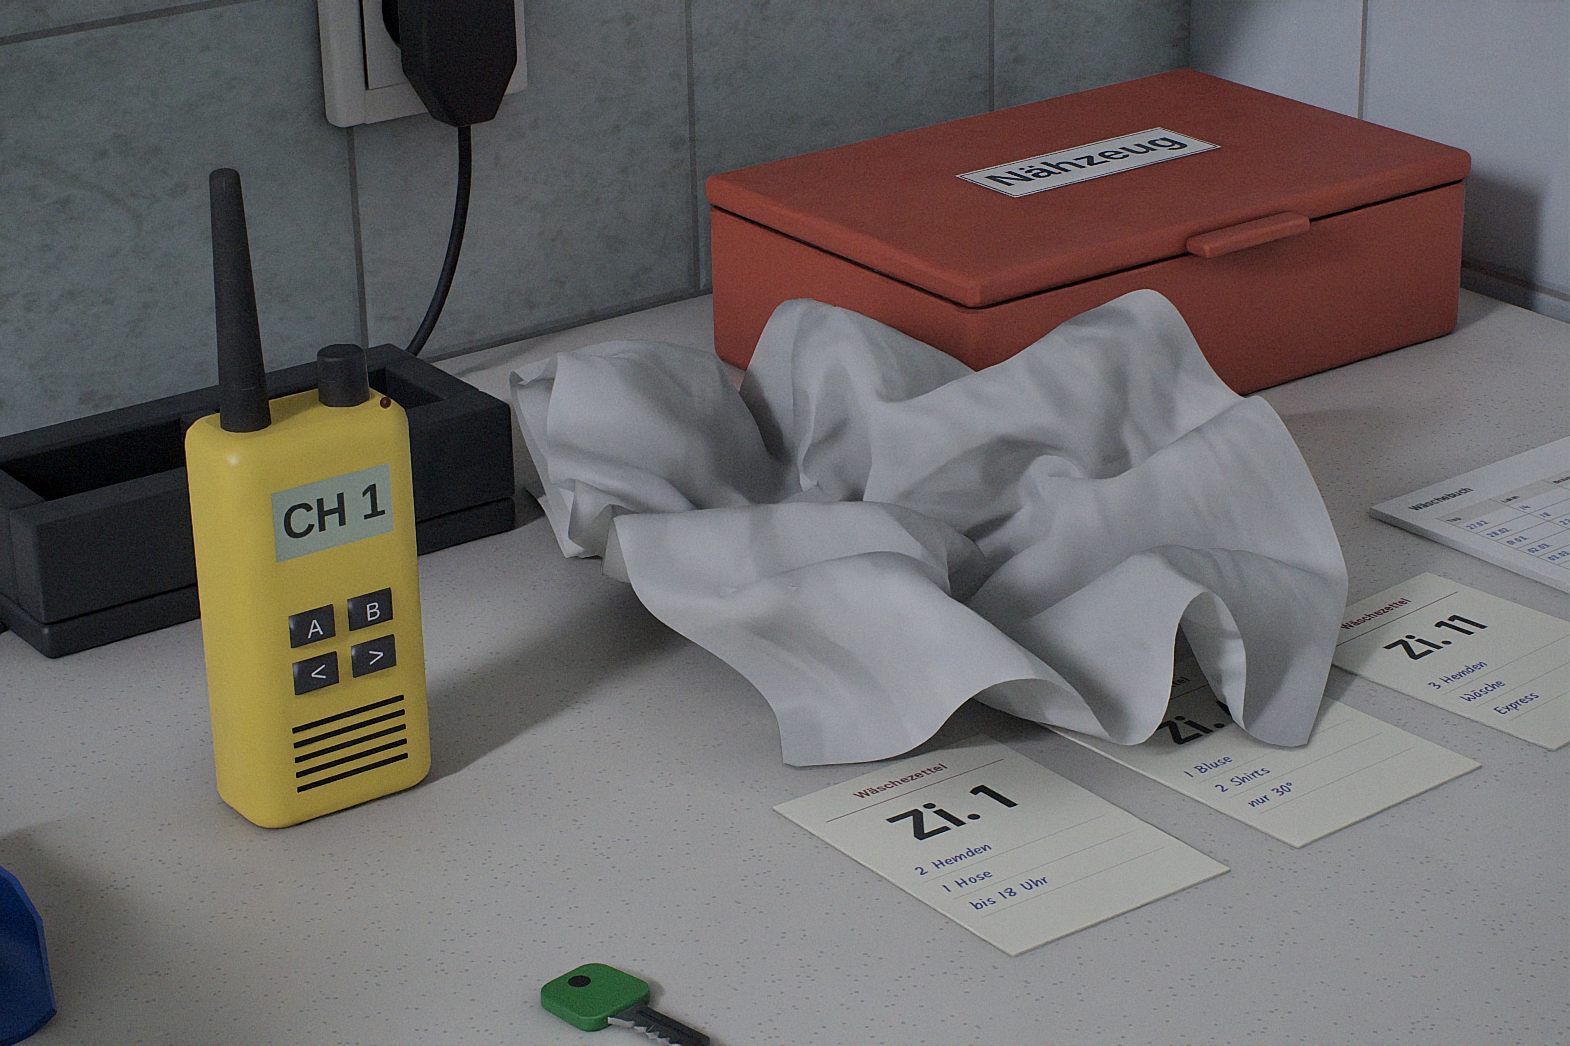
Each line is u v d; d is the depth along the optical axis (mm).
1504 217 1369
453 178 1294
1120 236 1202
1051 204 1238
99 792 982
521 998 871
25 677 1055
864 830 949
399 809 968
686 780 981
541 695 1035
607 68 1320
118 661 1064
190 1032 859
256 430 922
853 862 934
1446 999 861
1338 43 1421
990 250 1190
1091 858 931
